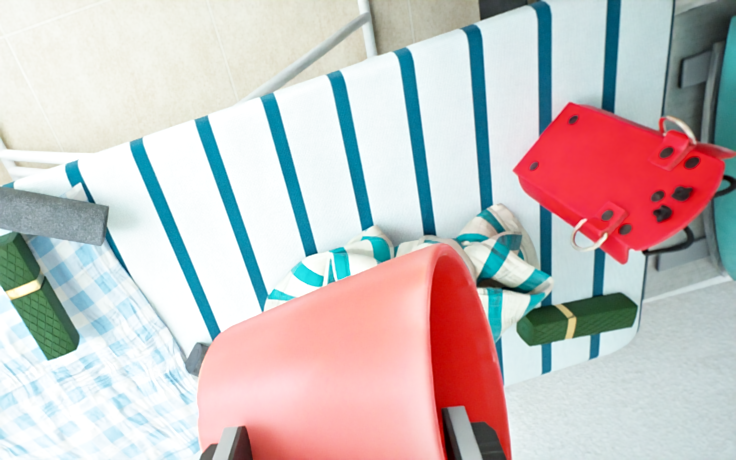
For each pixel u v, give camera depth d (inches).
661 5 15.53
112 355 19.15
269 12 46.00
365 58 48.92
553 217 18.69
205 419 8.18
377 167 16.91
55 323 16.75
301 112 15.74
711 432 22.07
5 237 15.95
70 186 15.95
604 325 20.12
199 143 15.81
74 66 46.14
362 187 17.19
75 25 44.60
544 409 25.10
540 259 19.52
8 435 20.34
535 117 16.75
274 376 7.44
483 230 17.77
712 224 19.98
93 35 45.15
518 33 15.41
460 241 17.87
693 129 18.48
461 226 18.39
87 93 47.36
